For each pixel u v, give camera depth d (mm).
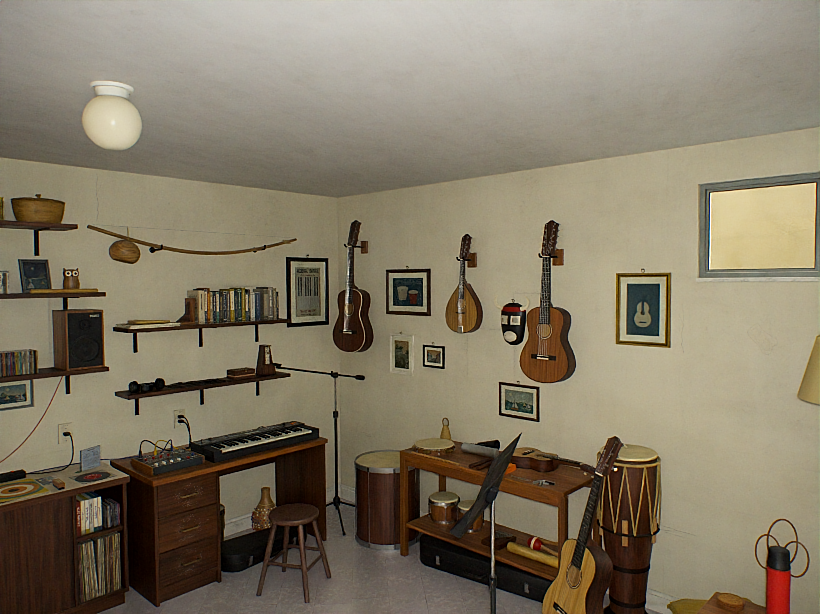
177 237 4125
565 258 3709
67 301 3639
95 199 3744
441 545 3925
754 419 3038
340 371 5169
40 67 1969
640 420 3430
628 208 3434
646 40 1777
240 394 4501
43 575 3171
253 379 4323
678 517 3306
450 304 4167
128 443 3923
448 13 1588
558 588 2949
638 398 3433
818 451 2859
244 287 4503
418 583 3722
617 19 1632
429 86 2187
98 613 3408
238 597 3571
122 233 3865
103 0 1503
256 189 4556
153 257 4011
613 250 3502
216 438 4007
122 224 3863
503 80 2126
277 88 2199
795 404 2916
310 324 4917
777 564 2252
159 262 4040
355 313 4748
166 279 4077
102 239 3779
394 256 4690
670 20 1640
